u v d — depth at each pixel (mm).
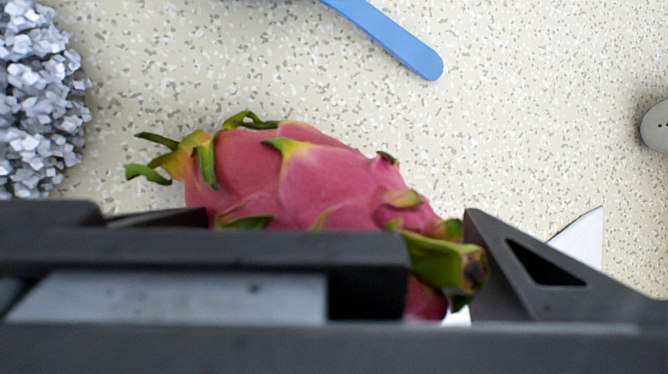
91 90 147
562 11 218
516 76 209
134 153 152
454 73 197
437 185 194
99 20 148
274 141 103
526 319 67
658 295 242
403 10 188
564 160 219
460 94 198
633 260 235
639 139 237
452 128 196
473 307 95
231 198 101
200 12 159
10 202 59
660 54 243
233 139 117
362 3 163
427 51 185
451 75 196
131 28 152
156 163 126
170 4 156
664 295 244
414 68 182
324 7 176
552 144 216
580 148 222
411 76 189
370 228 89
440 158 194
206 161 111
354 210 91
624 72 233
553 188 216
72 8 145
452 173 196
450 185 196
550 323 63
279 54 169
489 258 84
